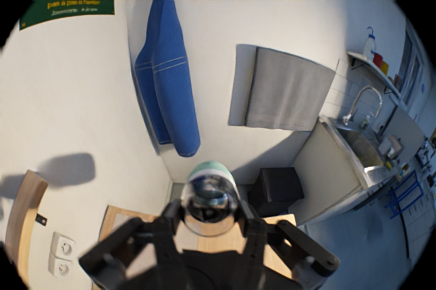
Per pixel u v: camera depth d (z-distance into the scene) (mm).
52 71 120
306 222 724
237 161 1044
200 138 871
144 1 272
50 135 160
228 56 503
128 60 458
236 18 369
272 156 997
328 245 741
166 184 1127
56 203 159
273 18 346
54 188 164
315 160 736
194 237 341
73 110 235
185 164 1082
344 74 452
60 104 181
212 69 551
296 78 491
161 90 510
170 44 392
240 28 403
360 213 868
